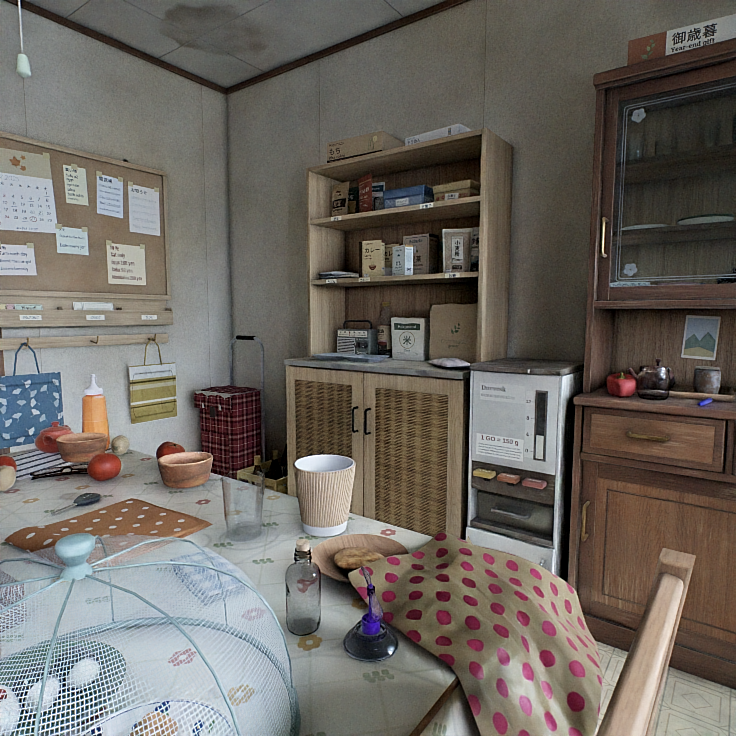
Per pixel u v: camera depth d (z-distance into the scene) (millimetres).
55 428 1308
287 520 886
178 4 2232
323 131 2667
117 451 1278
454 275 1999
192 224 2949
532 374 1690
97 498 967
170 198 2828
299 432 2350
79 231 2441
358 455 2160
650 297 1578
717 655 1474
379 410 2073
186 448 3008
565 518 1760
